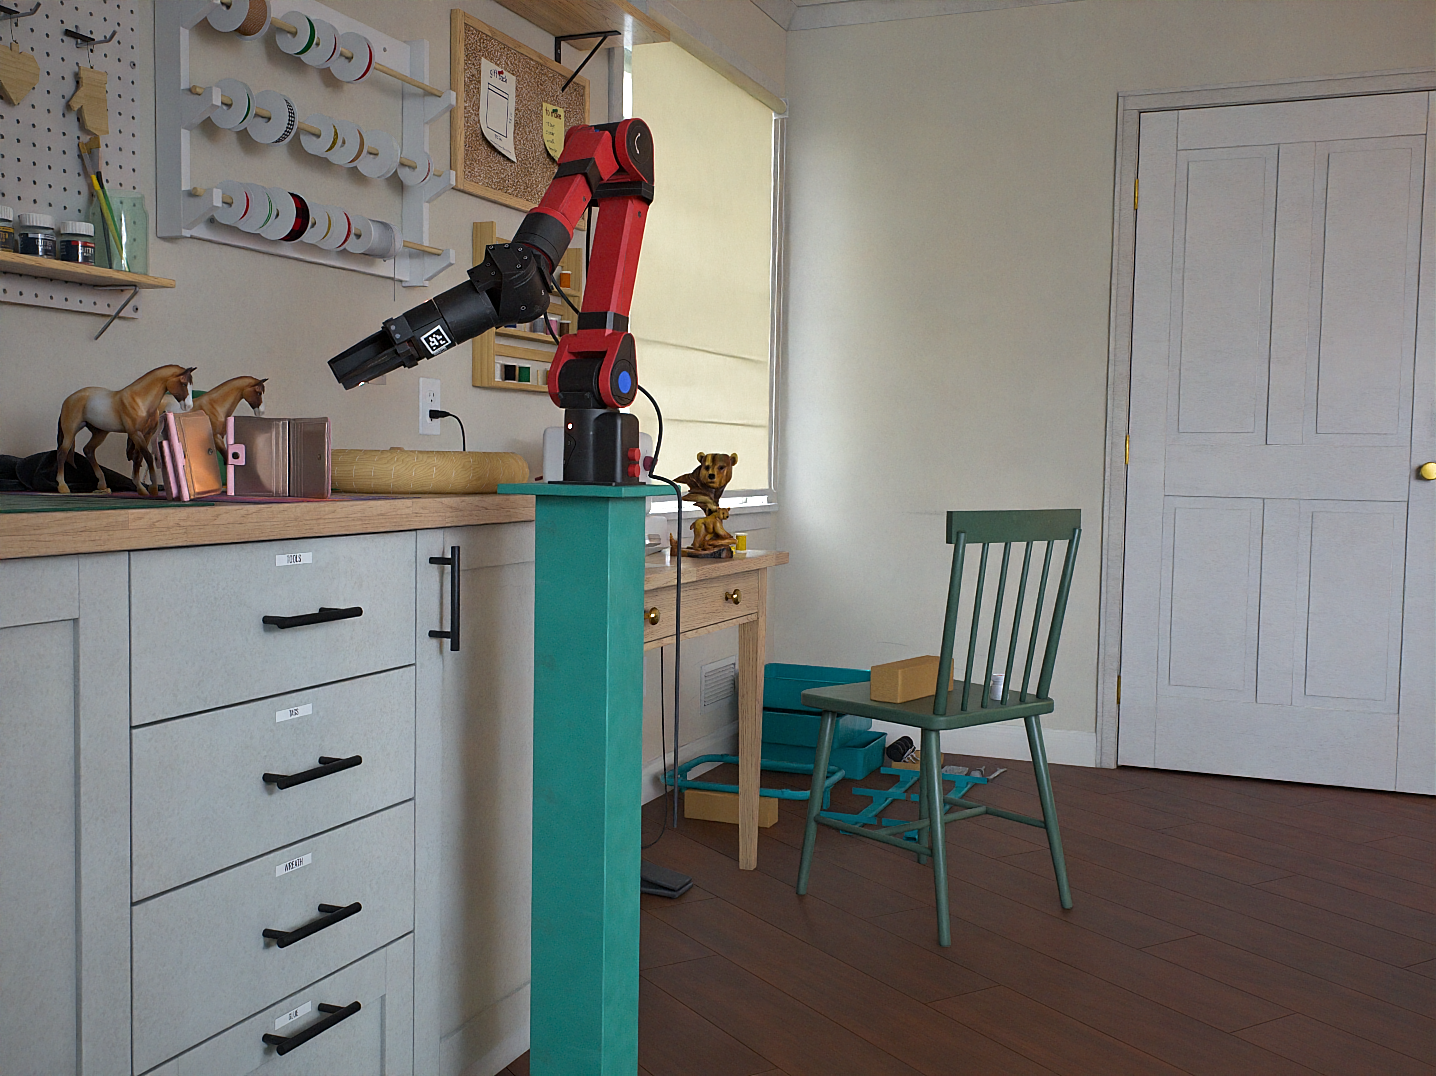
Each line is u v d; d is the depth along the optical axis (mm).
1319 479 4189
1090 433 4428
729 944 2784
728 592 3061
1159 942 2843
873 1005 2488
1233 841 3614
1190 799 4056
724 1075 2198
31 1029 1292
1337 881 3285
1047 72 4424
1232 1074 2237
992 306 4523
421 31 2803
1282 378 4213
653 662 3941
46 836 1298
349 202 2612
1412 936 2912
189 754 1451
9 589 1241
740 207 4351
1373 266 4109
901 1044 2325
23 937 1280
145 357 2166
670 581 2669
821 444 4761
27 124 1922
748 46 4427
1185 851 3512
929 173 4579
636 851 1756
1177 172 4305
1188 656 4354
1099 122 4373
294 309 2481
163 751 1418
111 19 2049
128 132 2085
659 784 3977
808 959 2709
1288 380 4207
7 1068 1270
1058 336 4450
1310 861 3446
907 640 4682
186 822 1451
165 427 1480
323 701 1649
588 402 1679
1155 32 4299
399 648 1786
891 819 3576
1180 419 4329
